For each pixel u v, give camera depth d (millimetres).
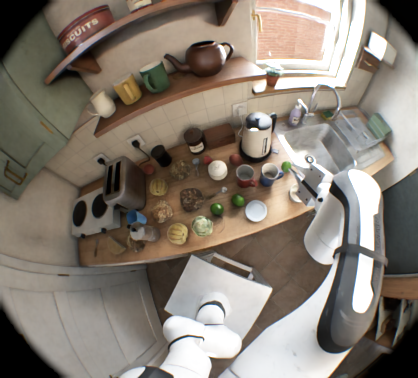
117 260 635
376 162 616
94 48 256
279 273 1222
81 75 317
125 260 632
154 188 675
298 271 1190
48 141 234
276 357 55
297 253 1269
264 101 724
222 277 654
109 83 414
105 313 620
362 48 310
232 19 316
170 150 871
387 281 537
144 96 427
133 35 287
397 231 589
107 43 268
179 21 294
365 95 685
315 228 206
